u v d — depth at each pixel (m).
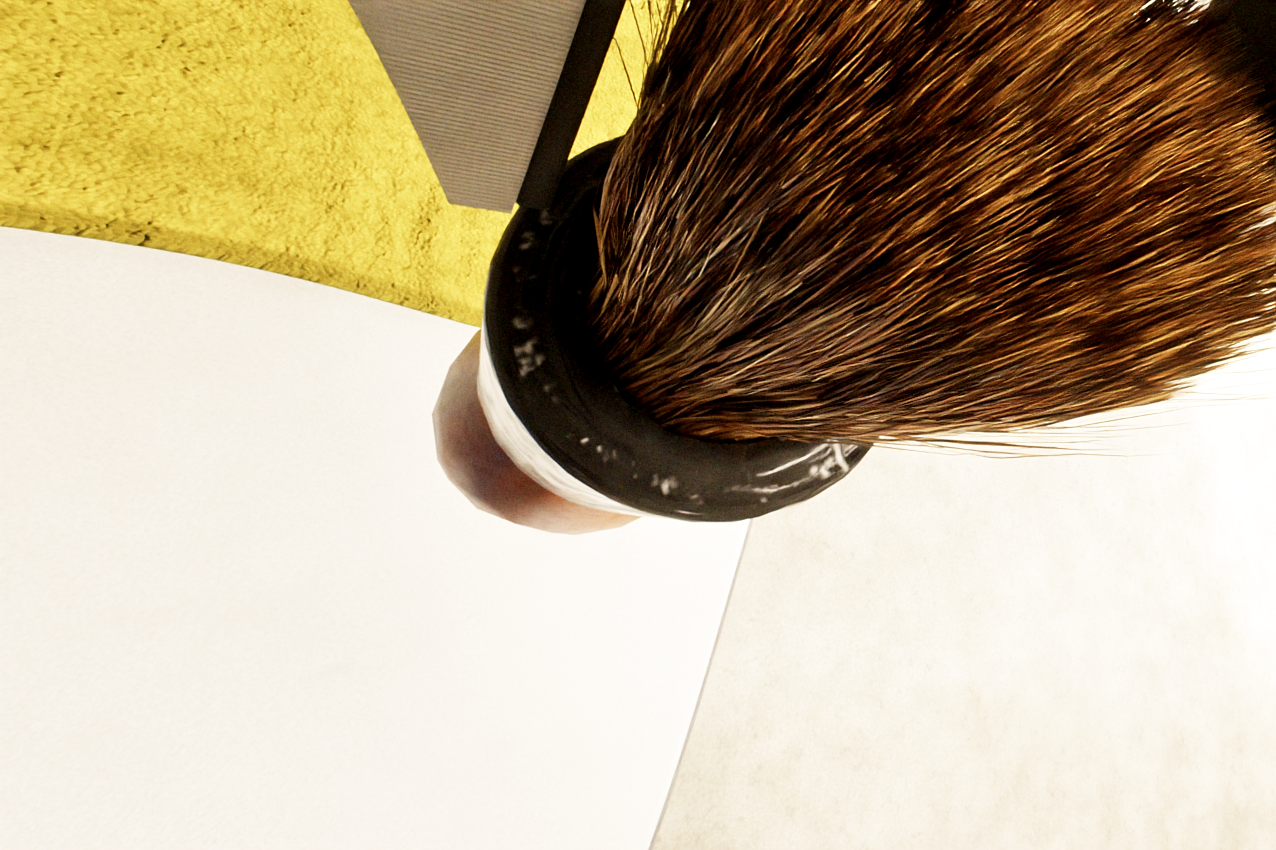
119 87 0.369
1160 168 0.075
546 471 0.096
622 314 0.084
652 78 0.073
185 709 0.339
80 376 0.346
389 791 0.357
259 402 0.363
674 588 0.429
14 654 0.329
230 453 0.356
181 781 0.337
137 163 0.363
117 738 0.333
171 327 0.358
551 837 0.379
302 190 0.383
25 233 0.351
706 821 1.214
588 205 0.096
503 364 0.088
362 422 0.376
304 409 0.368
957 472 1.617
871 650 1.422
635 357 0.087
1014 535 1.657
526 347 0.089
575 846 0.383
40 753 0.328
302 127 0.390
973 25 0.069
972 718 1.500
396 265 0.393
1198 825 1.742
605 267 0.088
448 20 0.060
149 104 0.370
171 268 0.362
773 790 1.274
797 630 1.357
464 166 0.068
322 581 0.359
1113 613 1.755
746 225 0.059
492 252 0.416
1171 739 1.760
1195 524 1.973
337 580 0.361
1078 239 0.068
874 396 0.066
